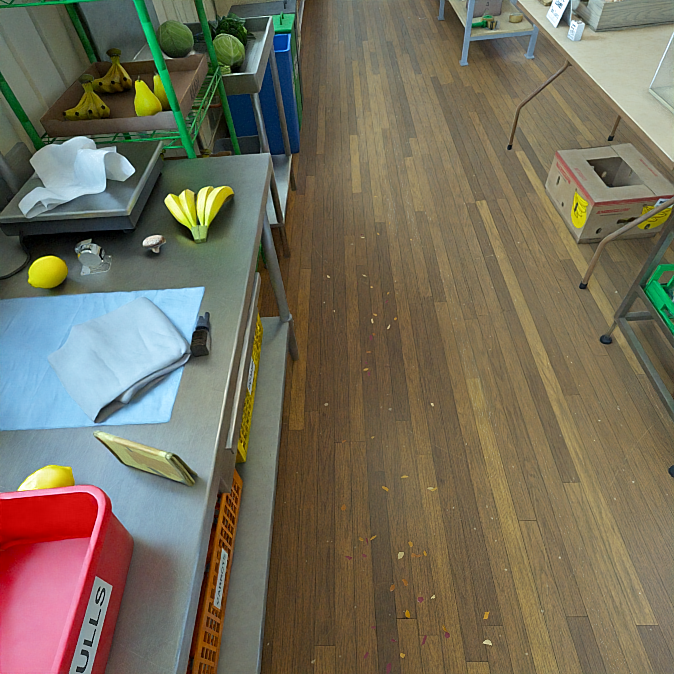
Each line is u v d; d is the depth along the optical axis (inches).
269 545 47.67
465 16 159.63
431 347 75.67
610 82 69.39
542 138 117.74
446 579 53.04
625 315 68.54
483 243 92.23
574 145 114.16
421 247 92.98
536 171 107.93
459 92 140.05
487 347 74.75
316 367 74.81
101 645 19.91
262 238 56.47
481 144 118.35
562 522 56.16
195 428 28.03
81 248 38.08
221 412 28.66
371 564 54.68
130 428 28.41
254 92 68.84
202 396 29.58
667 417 64.24
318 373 73.97
